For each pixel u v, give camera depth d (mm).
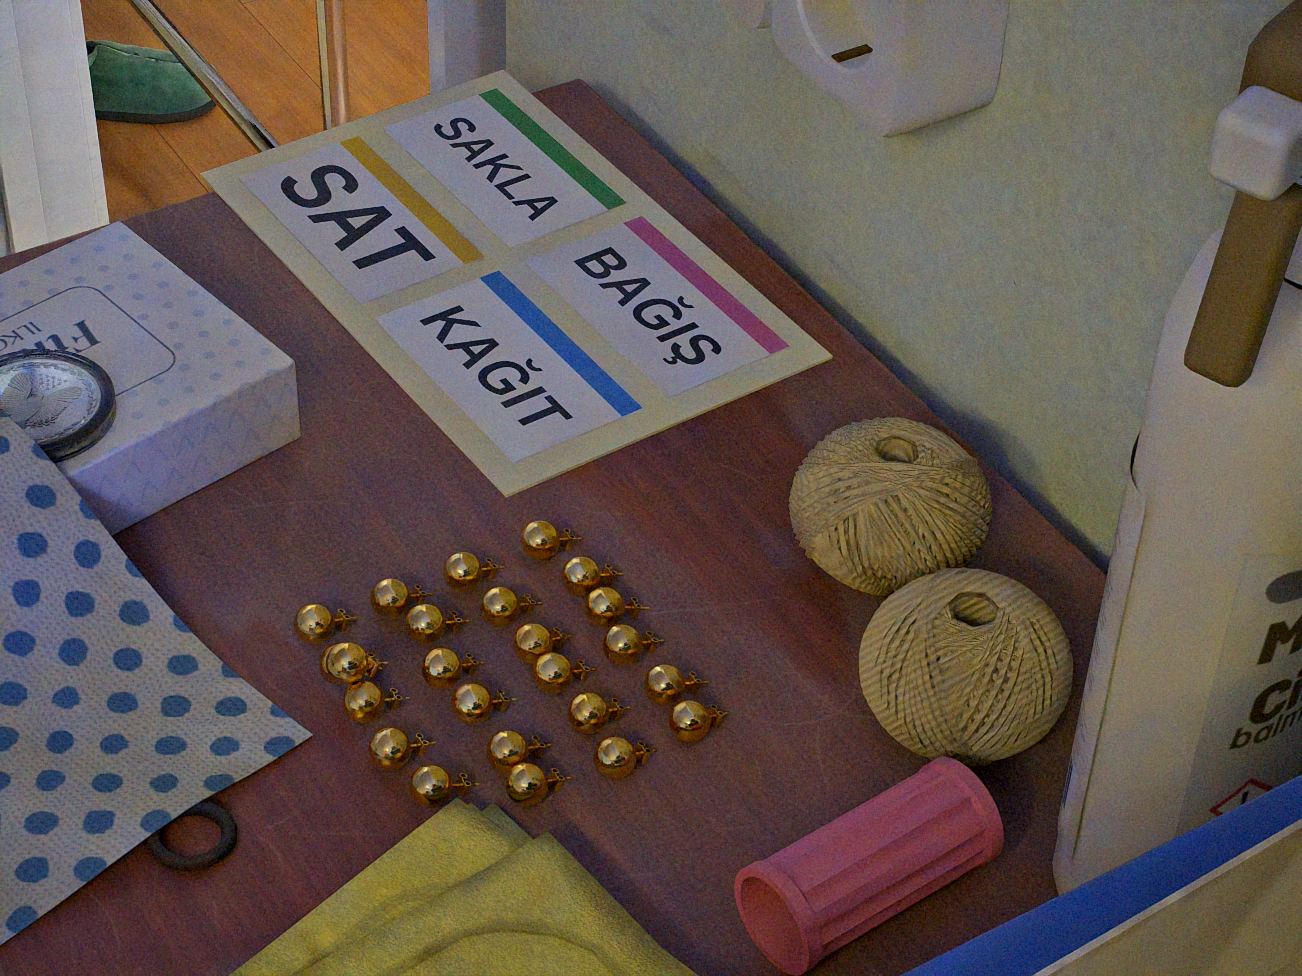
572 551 796
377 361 861
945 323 864
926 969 492
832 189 898
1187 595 600
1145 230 754
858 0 804
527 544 786
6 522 754
